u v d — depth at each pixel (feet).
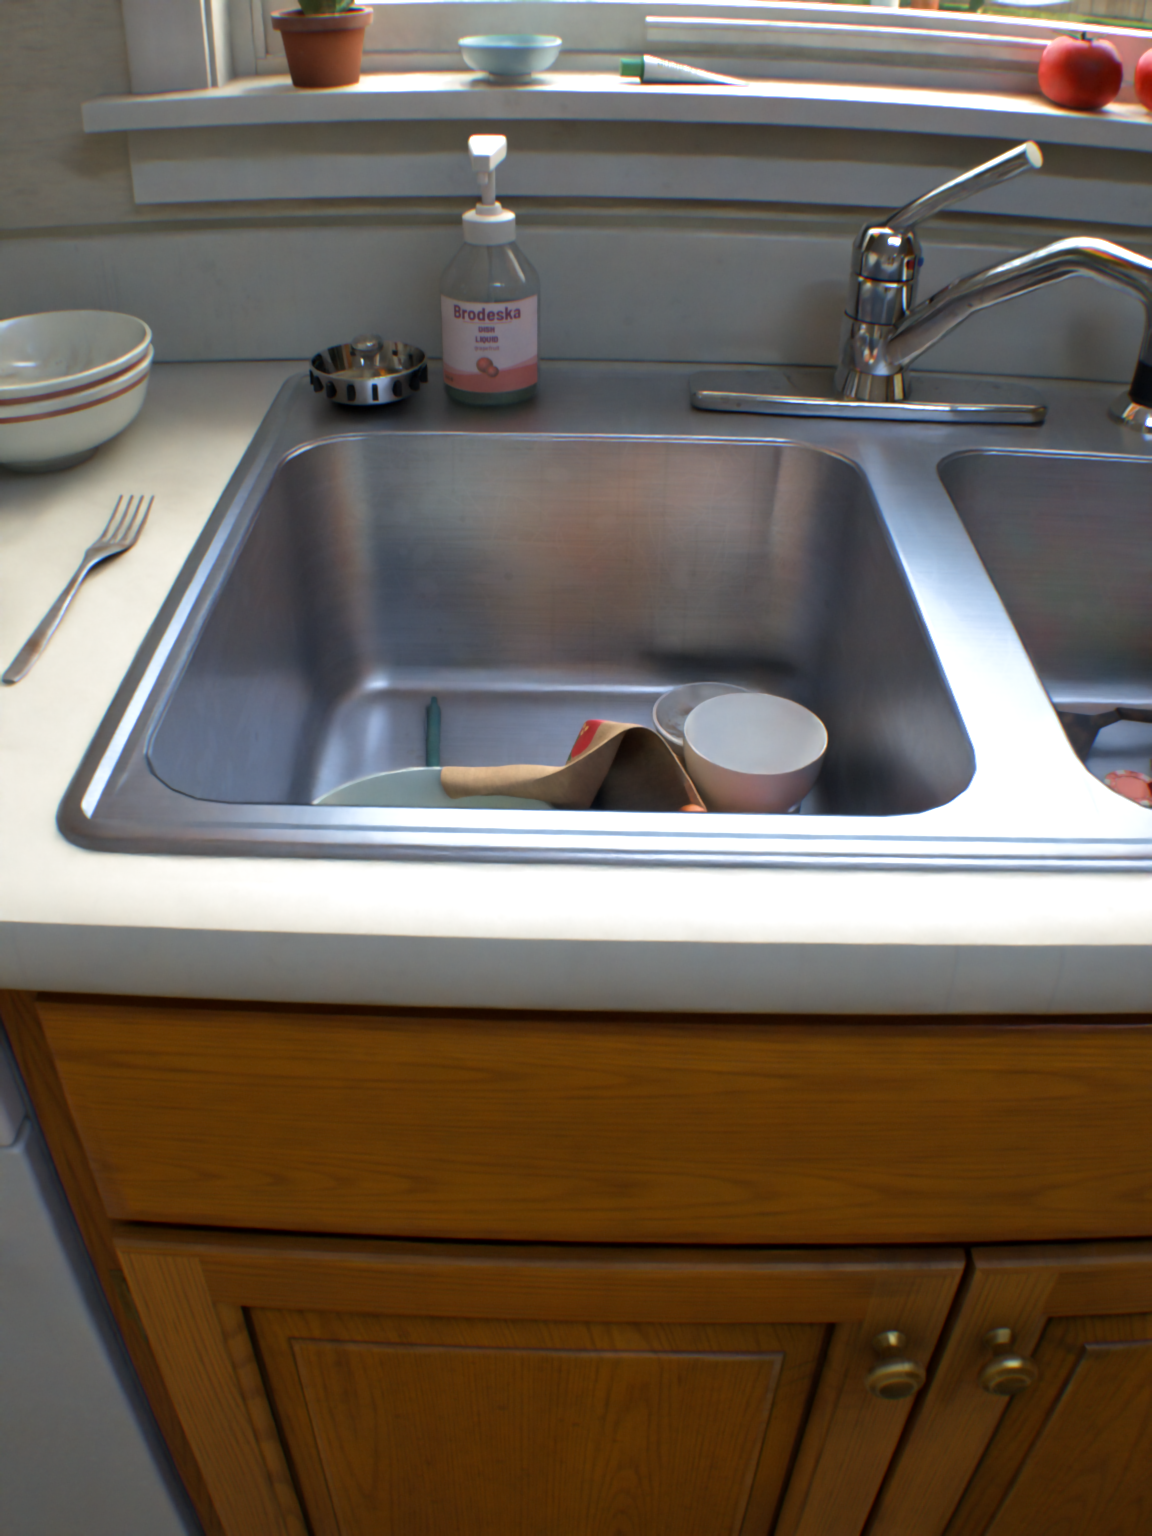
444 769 2.545
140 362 2.733
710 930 1.661
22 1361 2.436
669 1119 1.900
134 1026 1.847
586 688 3.200
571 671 3.196
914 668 2.289
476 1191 2.011
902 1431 2.496
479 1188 2.006
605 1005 1.702
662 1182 1.985
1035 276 2.536
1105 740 3.076
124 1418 2.545
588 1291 2.160
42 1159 2.134
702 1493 2.598
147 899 1.701
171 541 2.519
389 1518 2.713
